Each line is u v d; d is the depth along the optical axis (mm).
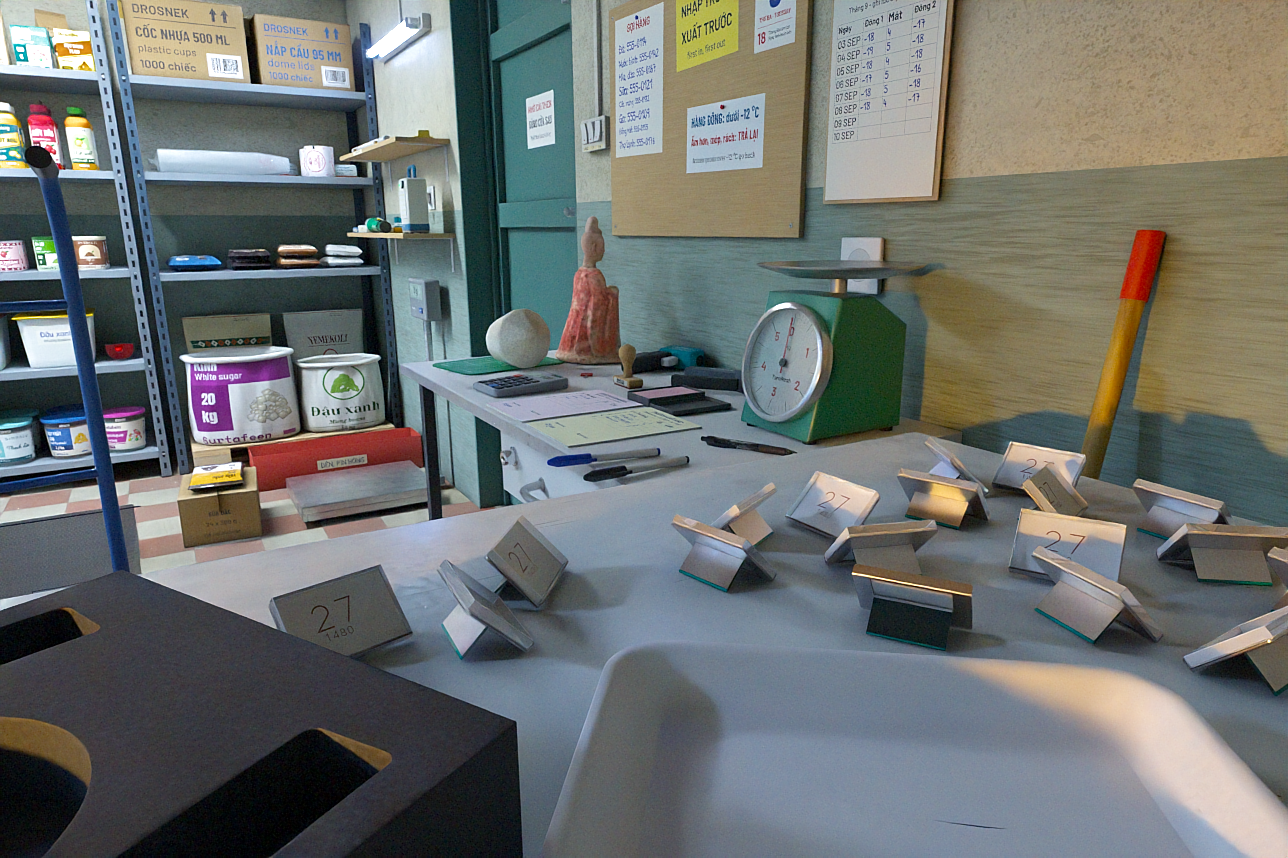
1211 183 838
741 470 655
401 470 3332
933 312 1159
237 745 229
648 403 1296
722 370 1458
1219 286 844
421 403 1747
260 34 3409
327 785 241
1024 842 256
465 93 2763
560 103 2403
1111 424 902
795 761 295
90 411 1383
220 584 452
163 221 3716
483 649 380
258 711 245
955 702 320
